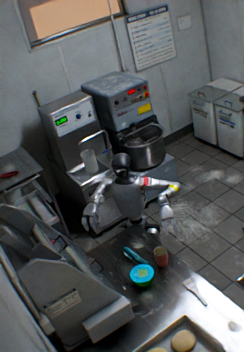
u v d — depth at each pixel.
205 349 1.670
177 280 2.090
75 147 3.533
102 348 1.815
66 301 1.639
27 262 1.559
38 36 3.570
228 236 3.345
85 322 1.746
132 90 3.501
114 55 3.997
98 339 1.786
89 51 3.820
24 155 3.524
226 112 4.015
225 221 3.516
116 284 2.122
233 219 3.511
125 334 1.861
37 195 3.993
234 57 4.330
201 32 4.508
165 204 2.259
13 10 3.218
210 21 4.354
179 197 3.975
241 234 3.324
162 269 2.185
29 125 3.795
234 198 3.759
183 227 3.584
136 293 2.077
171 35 4.265
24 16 3.405
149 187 2.403
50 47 3.574
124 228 2.705
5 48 3.333
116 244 2.450
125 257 2.334
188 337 1.706
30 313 1.513
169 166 3.861
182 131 4.998
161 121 4.731
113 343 1.828
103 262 2.338
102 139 3.663
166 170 3.860
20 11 3.338
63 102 3.422
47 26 3.575
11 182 3.157
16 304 1.029
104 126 3.822
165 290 2.050
